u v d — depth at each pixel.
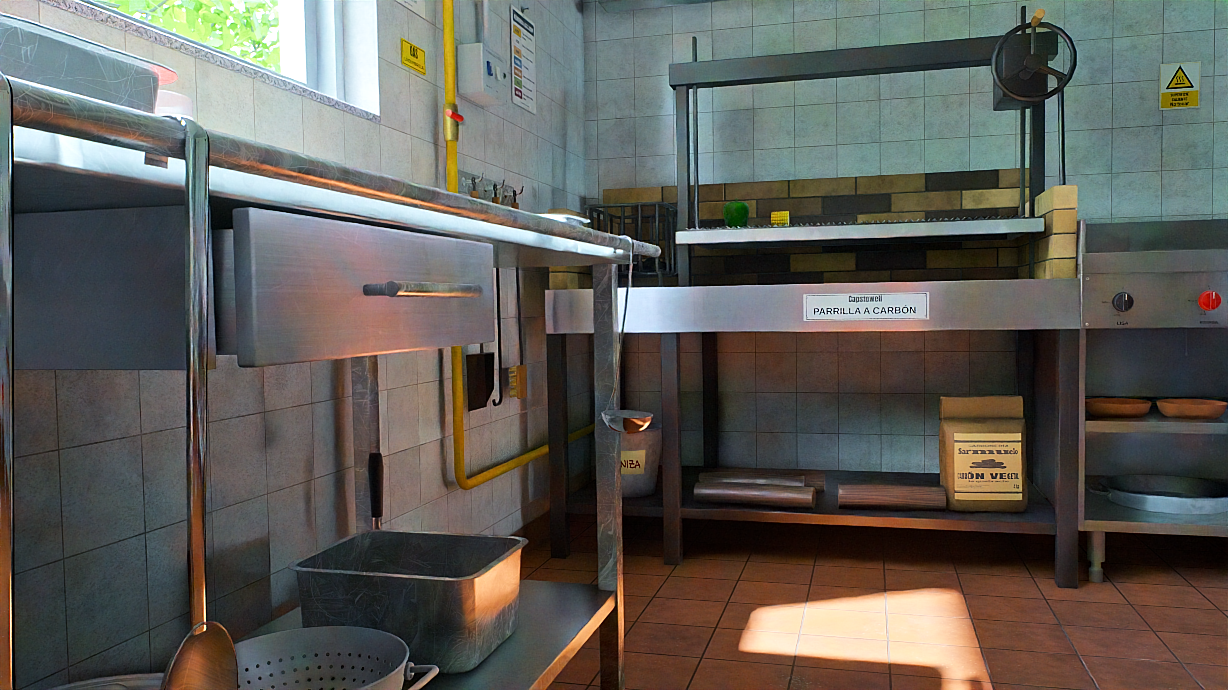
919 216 3.216
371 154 2.076
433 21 2.374
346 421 1.973
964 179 3.172
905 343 3.364
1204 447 3.103
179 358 0.696
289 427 1.779
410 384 2.249
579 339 3.560
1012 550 2.923
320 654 1.310
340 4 2.113
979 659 2.042
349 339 0.799
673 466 2.804
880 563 2.803
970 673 1.967
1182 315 2.426
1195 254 2.408
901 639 2.171
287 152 0.627
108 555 1.355
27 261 0.729
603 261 1.679
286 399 1.770
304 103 1.830
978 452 2.695
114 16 1.362
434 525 2.370
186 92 1.514
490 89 2.538
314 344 0.749
